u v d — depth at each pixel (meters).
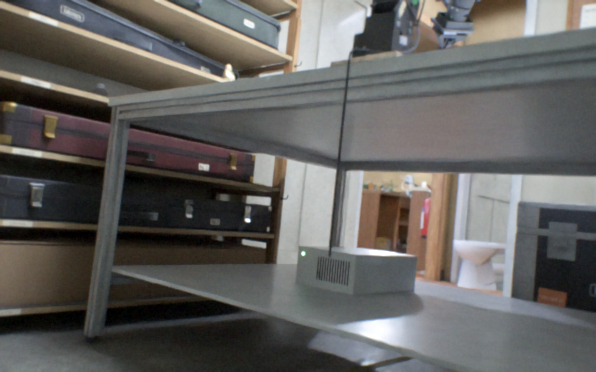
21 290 1.663
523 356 1.027
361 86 1.060
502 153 1.848
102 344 1.645
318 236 3.242
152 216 1.958
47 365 1.404
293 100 1.173
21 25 1.719
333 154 2.345
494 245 4.385
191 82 2.239
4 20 1.686
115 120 1.682
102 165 1.815
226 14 2.193
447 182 4.789
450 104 1.210
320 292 1.577
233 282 1.599
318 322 1.128
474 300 1.799
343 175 2.590
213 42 2.340
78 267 1.791
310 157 2.408
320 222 3.251
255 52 2.418
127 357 1.535
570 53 0.803
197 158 2.113
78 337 1.700
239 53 2.459
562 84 0.832
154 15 2.089
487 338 1.164
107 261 1.674
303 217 3.110
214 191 2.790
